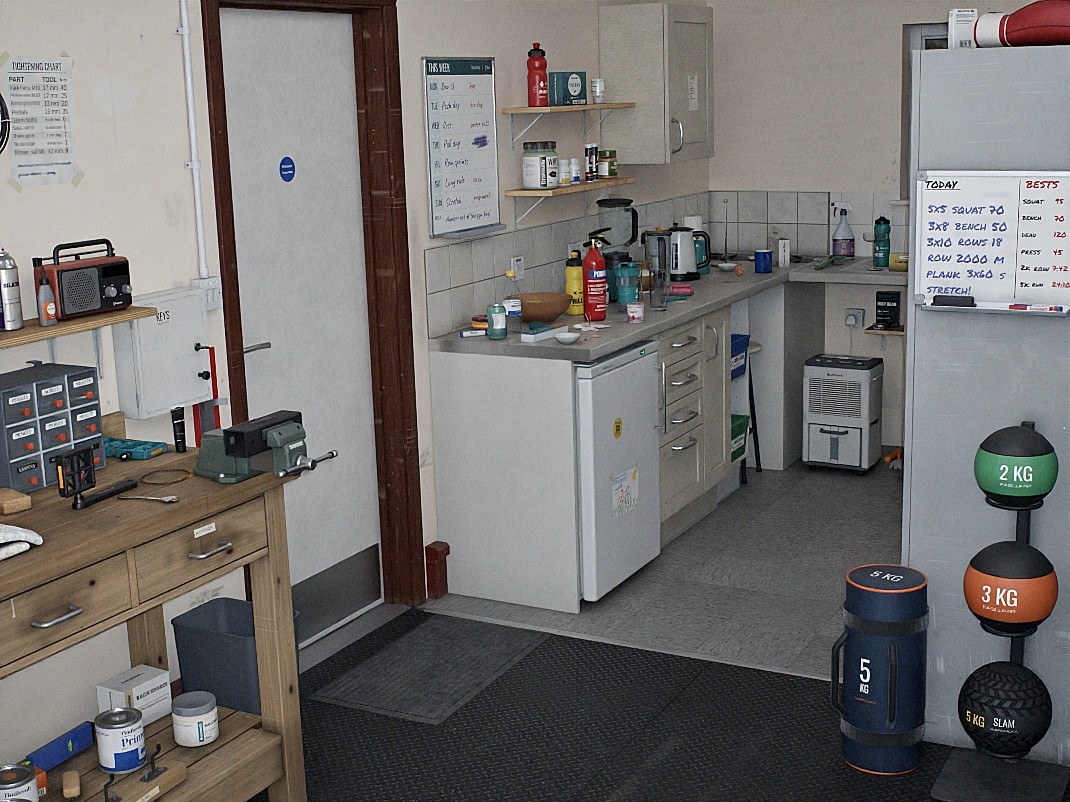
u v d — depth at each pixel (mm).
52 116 3305
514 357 4666
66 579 2731
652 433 5048
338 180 4486
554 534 4729
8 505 2922
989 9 6182
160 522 2905
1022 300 3388
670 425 5241
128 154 3533
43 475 3120
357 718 3999
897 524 5588
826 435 6312
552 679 4225
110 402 3542
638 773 3625
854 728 3579
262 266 4189
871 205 6600
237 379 3940
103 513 2915
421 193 4721
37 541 2698
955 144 3400
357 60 4502
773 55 6690
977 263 3422
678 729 3867
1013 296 3396
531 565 4798
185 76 3678
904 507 3643
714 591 4916
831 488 6113
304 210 4345
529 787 3570
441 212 4817
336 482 4596
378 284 4650
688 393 5354
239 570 4032
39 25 3251
